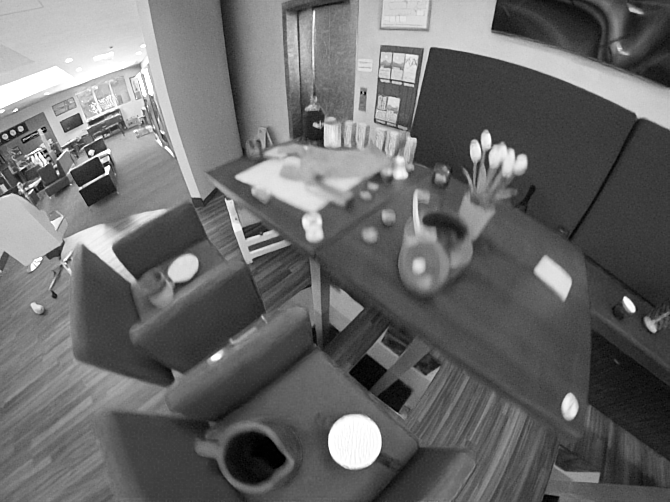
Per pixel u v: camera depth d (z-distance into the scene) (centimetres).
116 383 105.2
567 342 31.5
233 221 165.6
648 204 56.2
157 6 98.9
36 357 99.4
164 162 363.5
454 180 76.4
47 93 353.3
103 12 131.8
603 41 43.1
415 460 34.9
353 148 93.8
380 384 119.2
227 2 193.8
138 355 43.6
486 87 100.1
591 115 64.9
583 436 73.9
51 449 61.0
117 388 103.1
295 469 28.1
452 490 20.6
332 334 142.3
